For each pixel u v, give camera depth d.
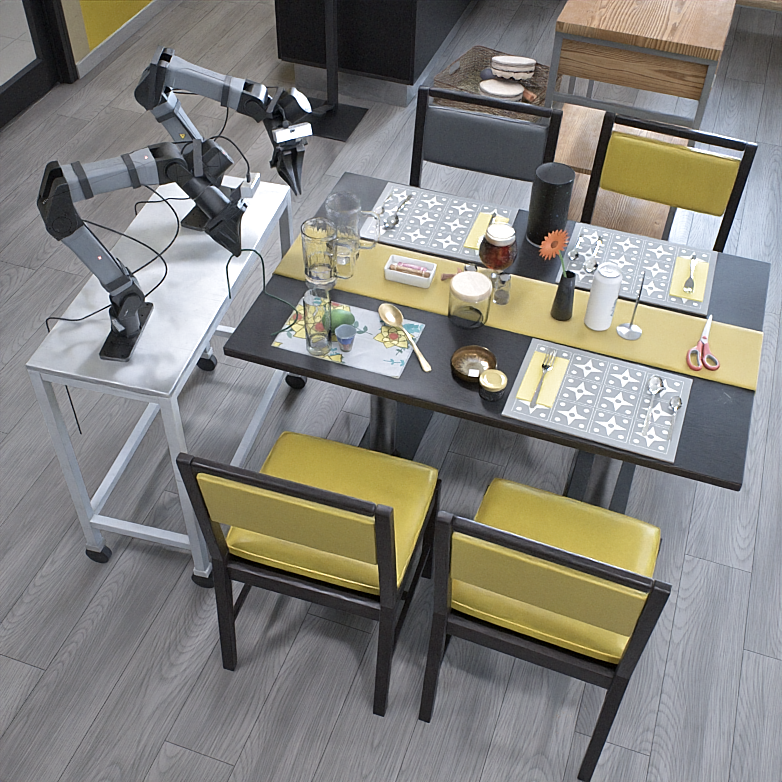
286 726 2.436
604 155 2.919
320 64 4.491
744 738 2.440
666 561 2.804
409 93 4.518
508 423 2.146
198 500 2.019
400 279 2.454
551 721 2.460
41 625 2.618
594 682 2.130
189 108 4.484
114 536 2.823
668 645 2.617
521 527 2.303
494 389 2.153
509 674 2.548
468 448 3.086
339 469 2.414
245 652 2.575
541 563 1.818
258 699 2.484
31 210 3.912
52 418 2.312
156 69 2.283
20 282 3.602
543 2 5.338
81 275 3.637
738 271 2.530
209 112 4.464
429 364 2.265
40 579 2.717
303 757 2.382
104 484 2.695
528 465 3.043
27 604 2.661
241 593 2.500
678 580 2.760
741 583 2.758
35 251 3.731
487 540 1.810
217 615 2.391
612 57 3.045
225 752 2.387
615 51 3.029
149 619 2.637
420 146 3.042
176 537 2.577
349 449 2.464
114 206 3.943
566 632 2.122
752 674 2.563
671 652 2.602
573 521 2.318
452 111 2.944
